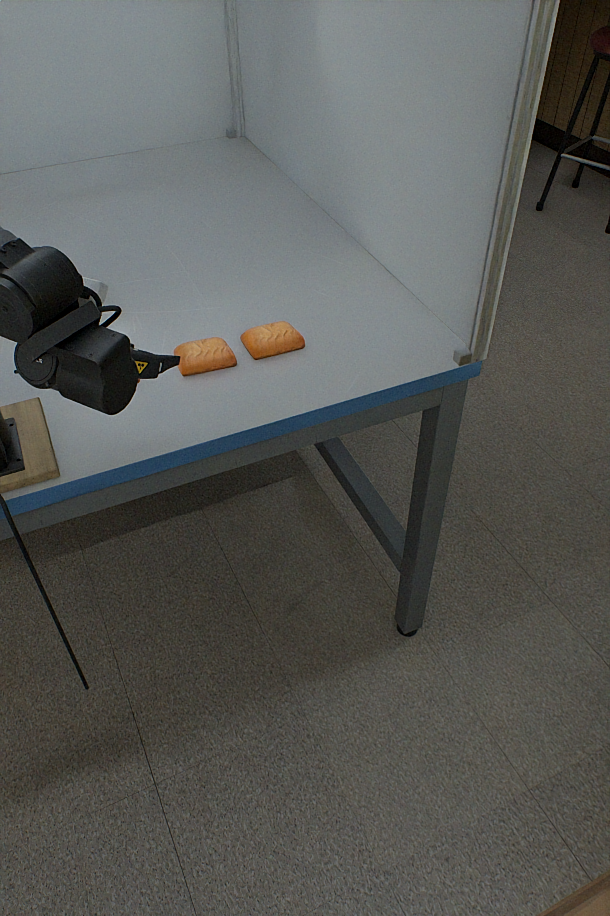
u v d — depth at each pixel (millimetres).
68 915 1137
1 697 1413
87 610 1560
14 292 590
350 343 1039
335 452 1595
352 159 1195
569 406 2044
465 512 1753
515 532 1704
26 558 846
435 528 1261
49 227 1330
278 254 1240
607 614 1533
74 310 640
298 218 1342
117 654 1479
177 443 886
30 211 1382
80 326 641
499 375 2156
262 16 1369
